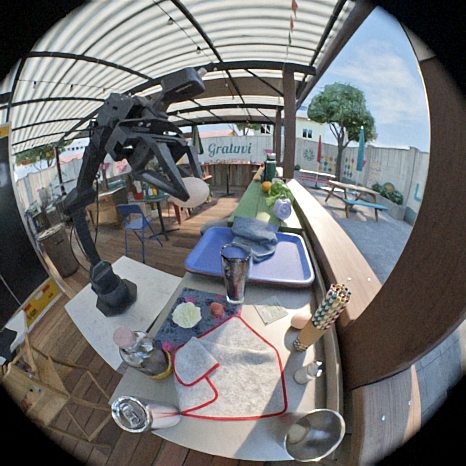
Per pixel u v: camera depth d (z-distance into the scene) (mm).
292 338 293
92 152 186
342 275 332
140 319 441
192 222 3044
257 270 490
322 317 197
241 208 922
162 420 87
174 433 99
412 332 69
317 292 387
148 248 2226
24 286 606
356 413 64
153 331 308
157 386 188
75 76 529
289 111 1383
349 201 3039
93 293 502
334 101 4540
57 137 2125
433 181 63
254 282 433
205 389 194
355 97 3663
